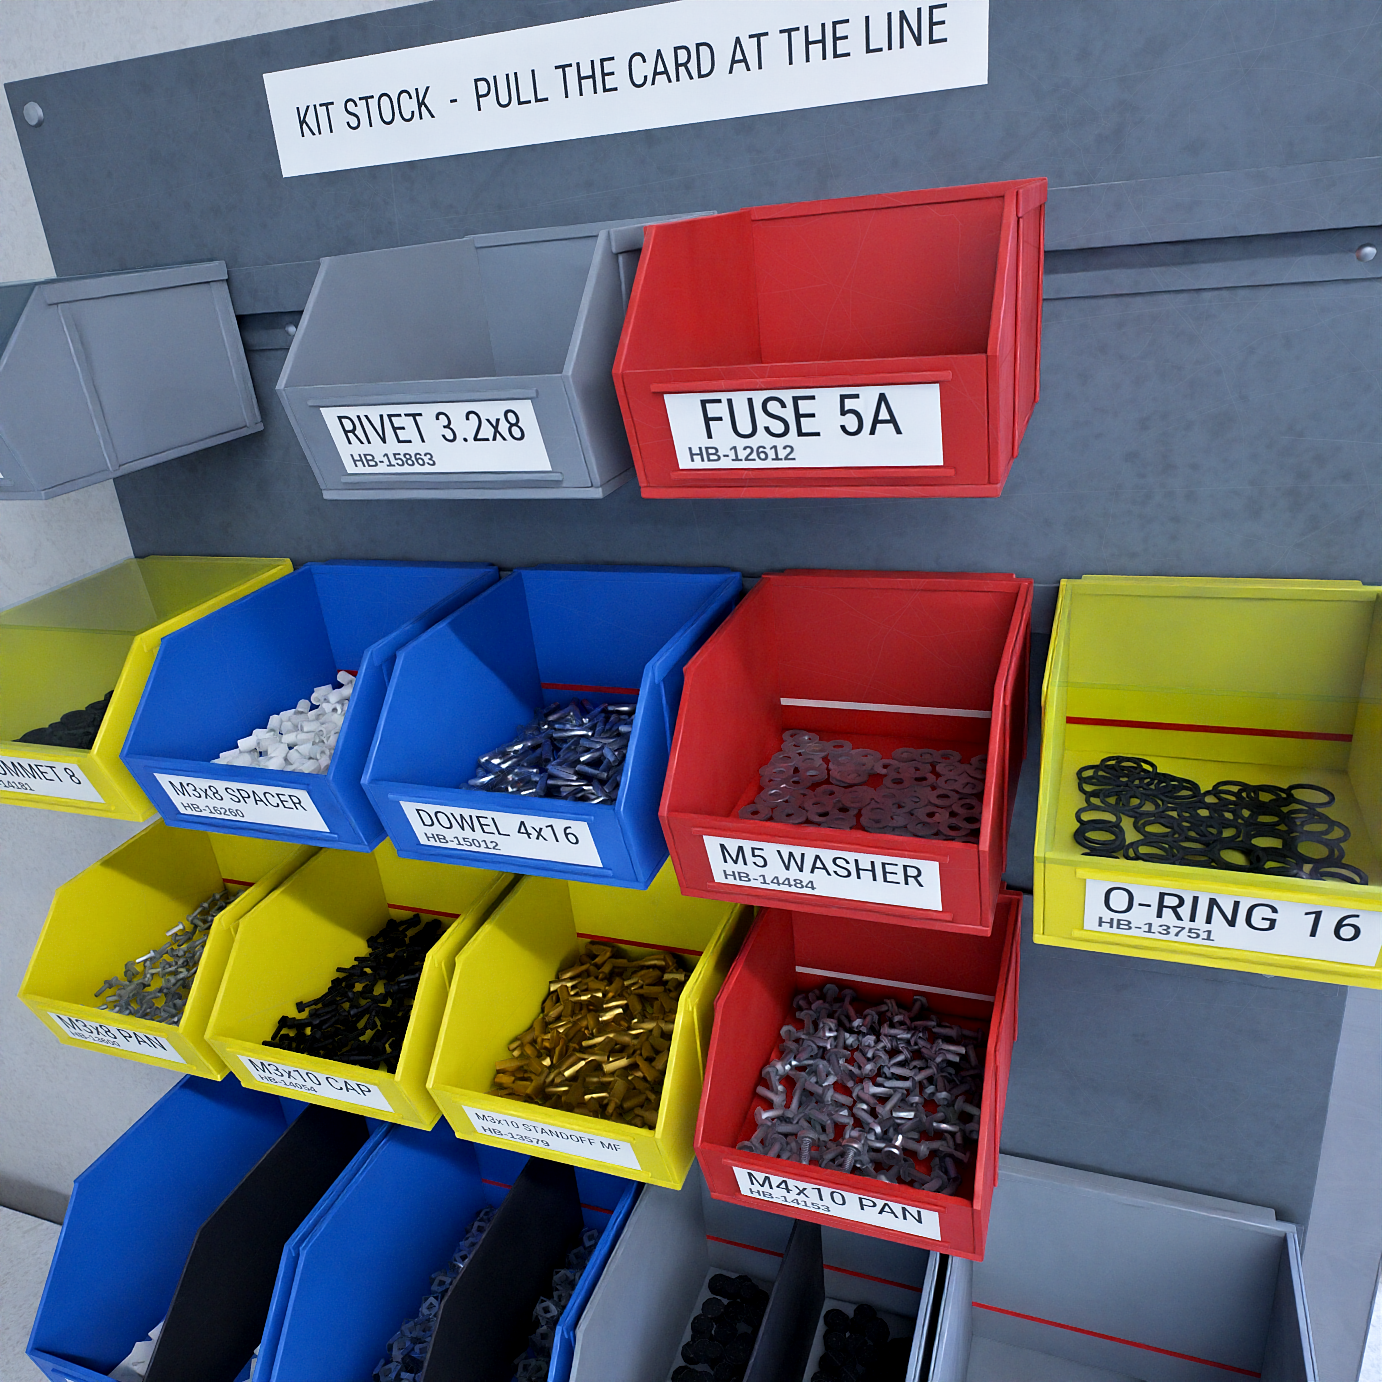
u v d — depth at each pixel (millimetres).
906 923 352
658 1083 474
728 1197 428
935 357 273
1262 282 366
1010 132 376
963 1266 507
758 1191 415
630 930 554
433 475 348
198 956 584
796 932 517
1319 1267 504
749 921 504
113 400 443
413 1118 476
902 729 460
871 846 334
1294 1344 448
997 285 276
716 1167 413
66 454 424
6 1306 782
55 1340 564
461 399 325
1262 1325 508
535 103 429
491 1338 554
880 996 516
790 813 409
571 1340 480
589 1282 492
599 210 436
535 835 384
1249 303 370
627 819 365
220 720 485
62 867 730
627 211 432
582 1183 639
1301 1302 451
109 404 441
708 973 448
